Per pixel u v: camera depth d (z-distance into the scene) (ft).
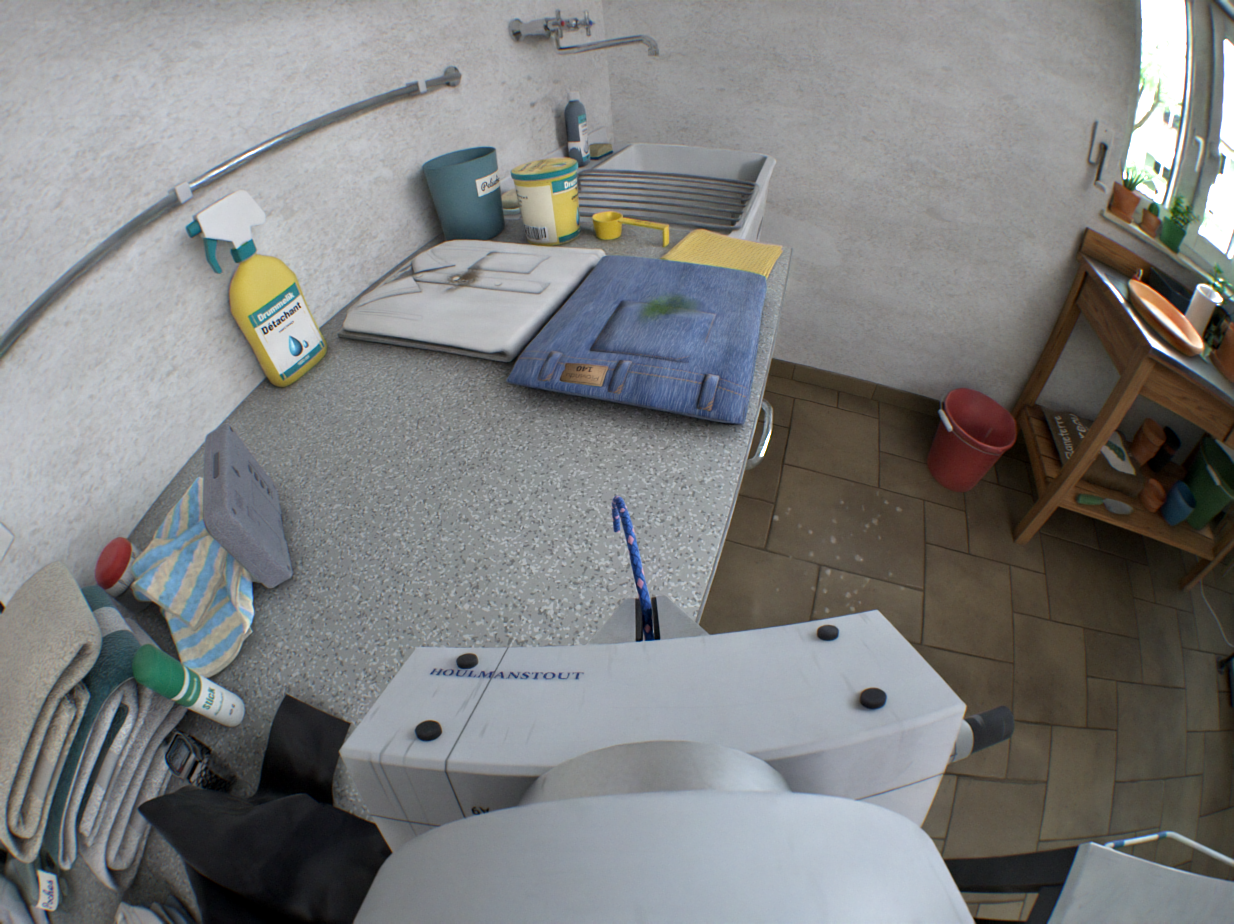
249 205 1.369
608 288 1.827
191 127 1.110
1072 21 1.406
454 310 1.907
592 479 1.353
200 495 1.327
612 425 1.485
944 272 4.103
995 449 3.874
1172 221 2.105
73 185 0.756
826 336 5.359
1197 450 3.039
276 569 1.129
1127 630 3.025
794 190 4.261
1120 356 2.478
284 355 1.743
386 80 1.889
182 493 1.468
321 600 1.152
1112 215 2.480
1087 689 2.826
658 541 1.205
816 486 4.873
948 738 0.253
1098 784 2.153
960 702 0.253
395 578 1.188
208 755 0.833
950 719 0.250
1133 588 3.299
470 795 0.281
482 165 2.227
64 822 0.414
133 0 0.526
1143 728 2.257
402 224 2.430
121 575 1.025
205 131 1.177
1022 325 3.980
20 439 0.824
